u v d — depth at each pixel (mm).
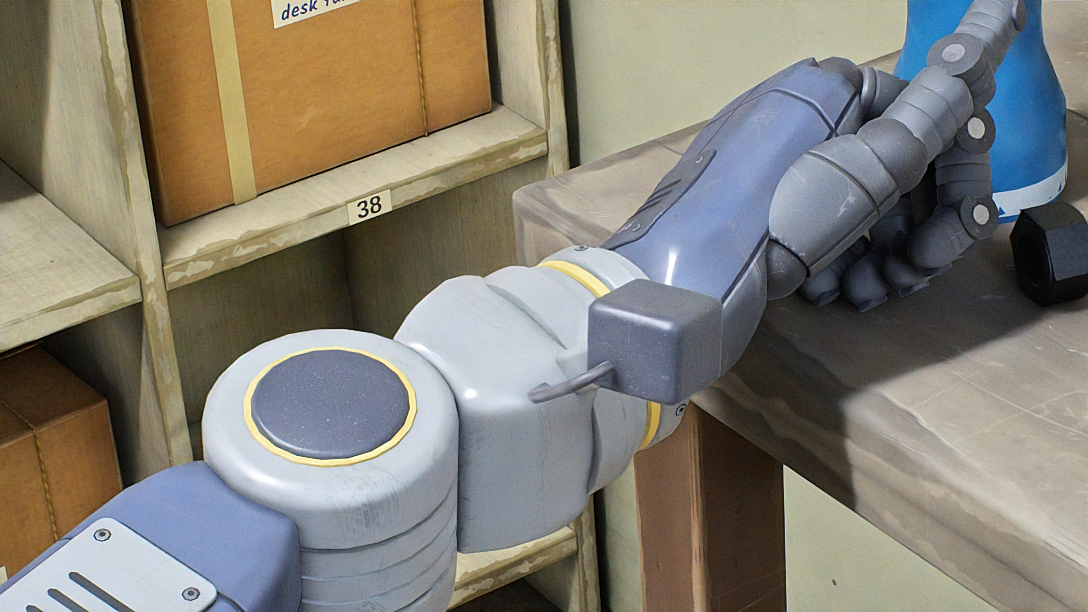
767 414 785
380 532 644
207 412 655
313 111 1862
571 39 1919
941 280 806
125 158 1729
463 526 694
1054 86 833
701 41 1772
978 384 752
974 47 741
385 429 647
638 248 718
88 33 1702
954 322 784
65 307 1747
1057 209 785
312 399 653
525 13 1896
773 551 936
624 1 1839
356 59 1866
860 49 1622
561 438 682
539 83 1913
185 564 621
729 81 1759
